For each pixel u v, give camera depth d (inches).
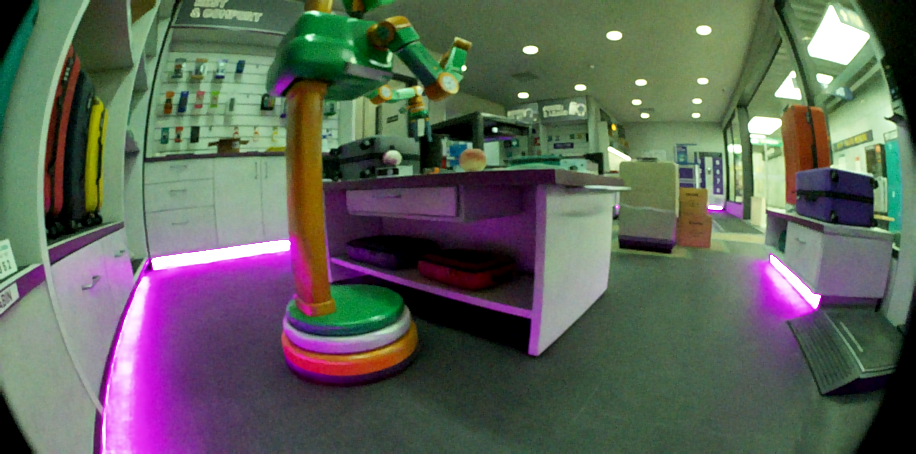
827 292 20.60
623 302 47.67
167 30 62.77
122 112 32.24
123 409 13.71
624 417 20.29
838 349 10.49
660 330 35.28
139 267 49.91
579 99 244.81
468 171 34.31
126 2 14.28
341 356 28.21
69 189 14.73
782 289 36.75
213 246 79.50
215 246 80.03
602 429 19.49
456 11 117.02
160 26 49.88
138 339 27.90
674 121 283.44
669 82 172.30
